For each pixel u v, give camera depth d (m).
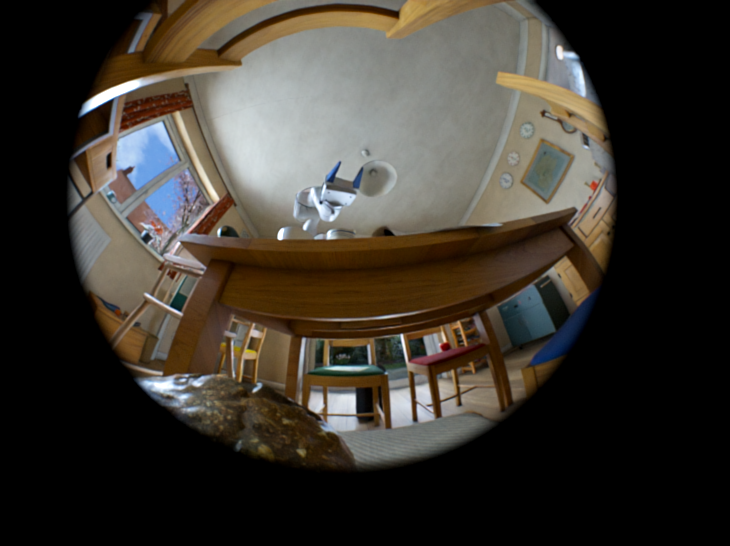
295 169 1.980
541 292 0.738
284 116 1.555
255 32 0.149
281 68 1.236
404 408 0.561
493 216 1.888
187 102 1.091
